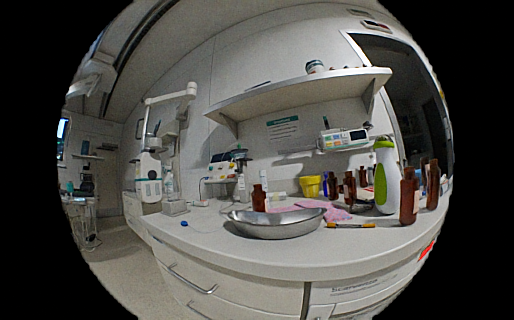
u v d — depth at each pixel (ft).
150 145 1.770
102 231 3.373
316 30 2.217
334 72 1.380
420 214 0.301
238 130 2.816
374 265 0.276
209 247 0.633
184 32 3.294
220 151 2.961
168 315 0.879
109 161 7.143
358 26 1.665
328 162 2.036
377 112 1.683
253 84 2.787
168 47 3.759
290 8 2.583
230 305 0.578
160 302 1.222
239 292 0.565
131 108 7.116
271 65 2.648
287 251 0.546
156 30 2.579
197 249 0.645
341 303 0.313
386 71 1.017
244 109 2.267
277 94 1.867
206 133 3.210
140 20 1.507
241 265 0.521
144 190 1.677
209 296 0.660
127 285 1.135
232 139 2.856
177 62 4.805
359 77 1.304
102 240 2.570
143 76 4.814
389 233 0.371
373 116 1.721
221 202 2.008
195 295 0.729
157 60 4.226
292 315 0.412
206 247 0.633
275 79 2.573
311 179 1.584
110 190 6.832
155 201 1.840
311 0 2.115
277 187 2.288
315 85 1.630
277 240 0.679
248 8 2.766
